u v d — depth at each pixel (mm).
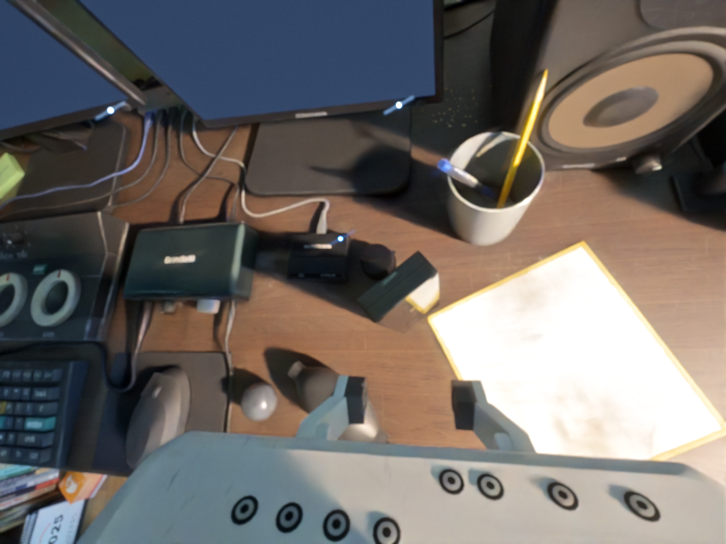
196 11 275
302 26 279
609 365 298
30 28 293
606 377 296
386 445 115
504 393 313
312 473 106
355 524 91
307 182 429
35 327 452
